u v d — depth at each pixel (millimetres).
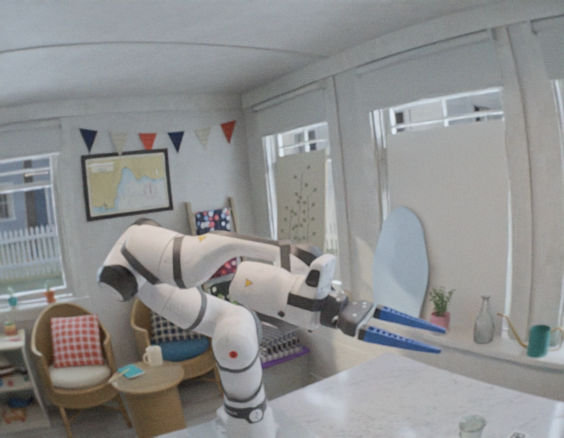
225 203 3317
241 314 1055
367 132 2257
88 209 2693
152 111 2951
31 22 1216
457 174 1863
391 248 2199
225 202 3317
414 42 1862
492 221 1714
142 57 2010
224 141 3296
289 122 2822
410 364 1445
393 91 2031
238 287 726
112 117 2782
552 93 1315
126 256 834
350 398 1265
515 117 1498
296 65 2569
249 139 3369
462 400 1114
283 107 2856
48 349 2387
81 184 2677
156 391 1905
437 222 1985
